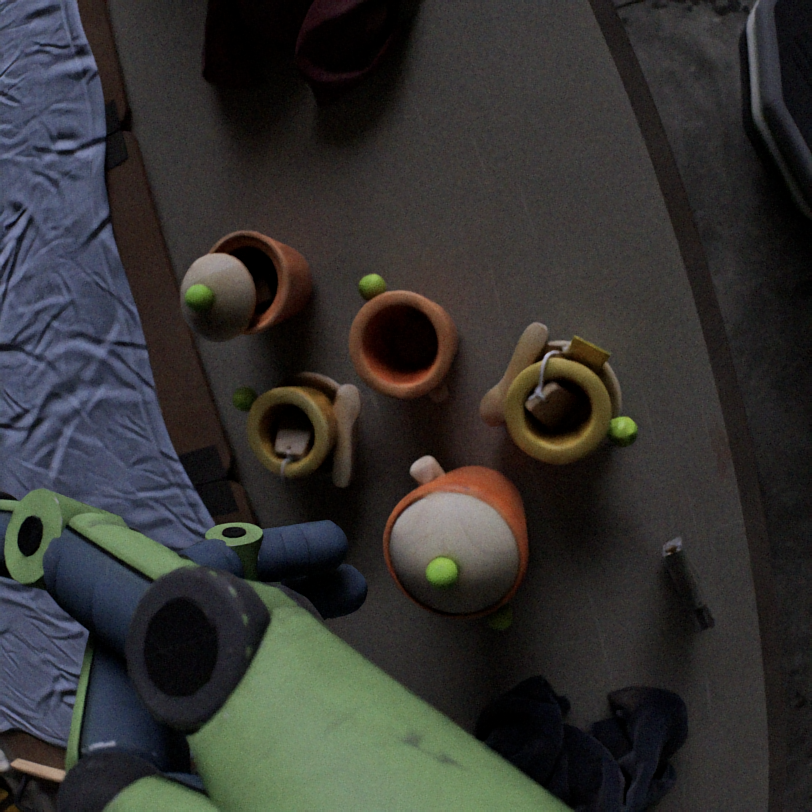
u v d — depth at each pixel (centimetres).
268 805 5.3
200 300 31.5
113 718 7.6
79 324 42.5
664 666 34.7
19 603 52.4
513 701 36.2
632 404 32.5
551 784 35.5
